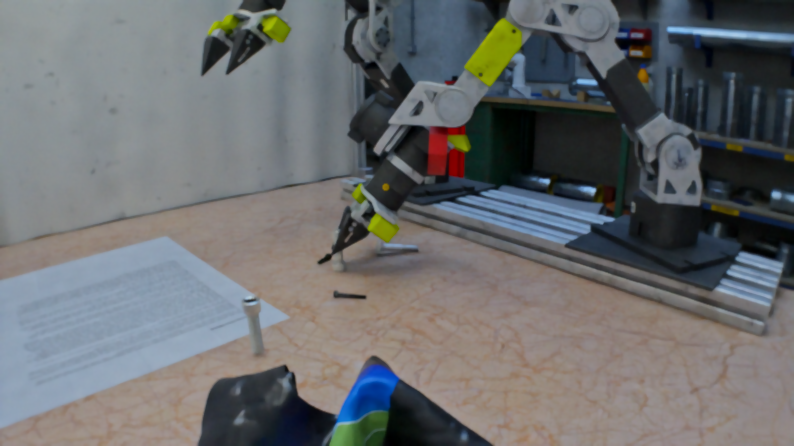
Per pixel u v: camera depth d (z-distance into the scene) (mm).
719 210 2183
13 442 287
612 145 3063
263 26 564
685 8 2441
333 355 444
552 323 497
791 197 1910
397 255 697
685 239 556
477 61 539
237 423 296
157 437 318
